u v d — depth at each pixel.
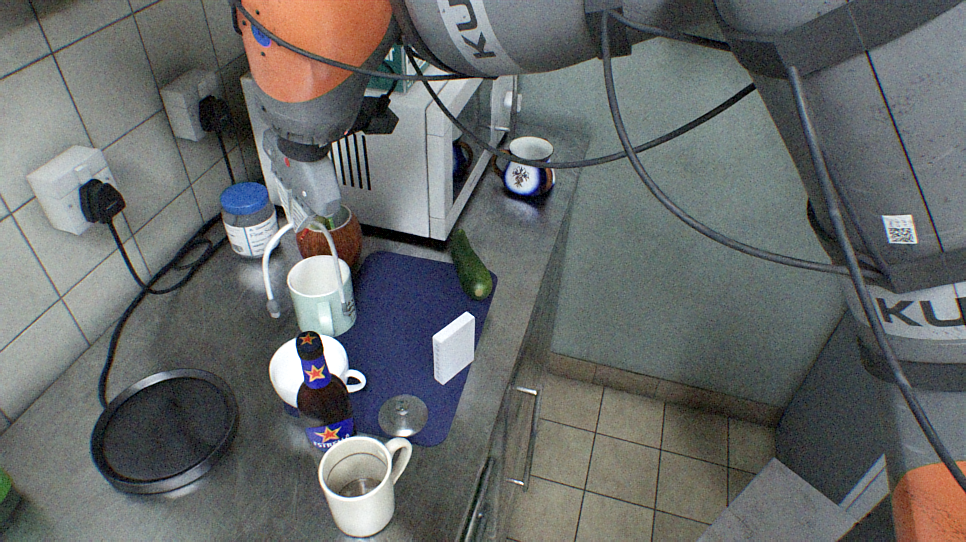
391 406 0.837
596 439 1.865
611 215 1.582
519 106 1.325
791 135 0.292
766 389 1.821
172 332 0.937
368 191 1.073
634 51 1.296
